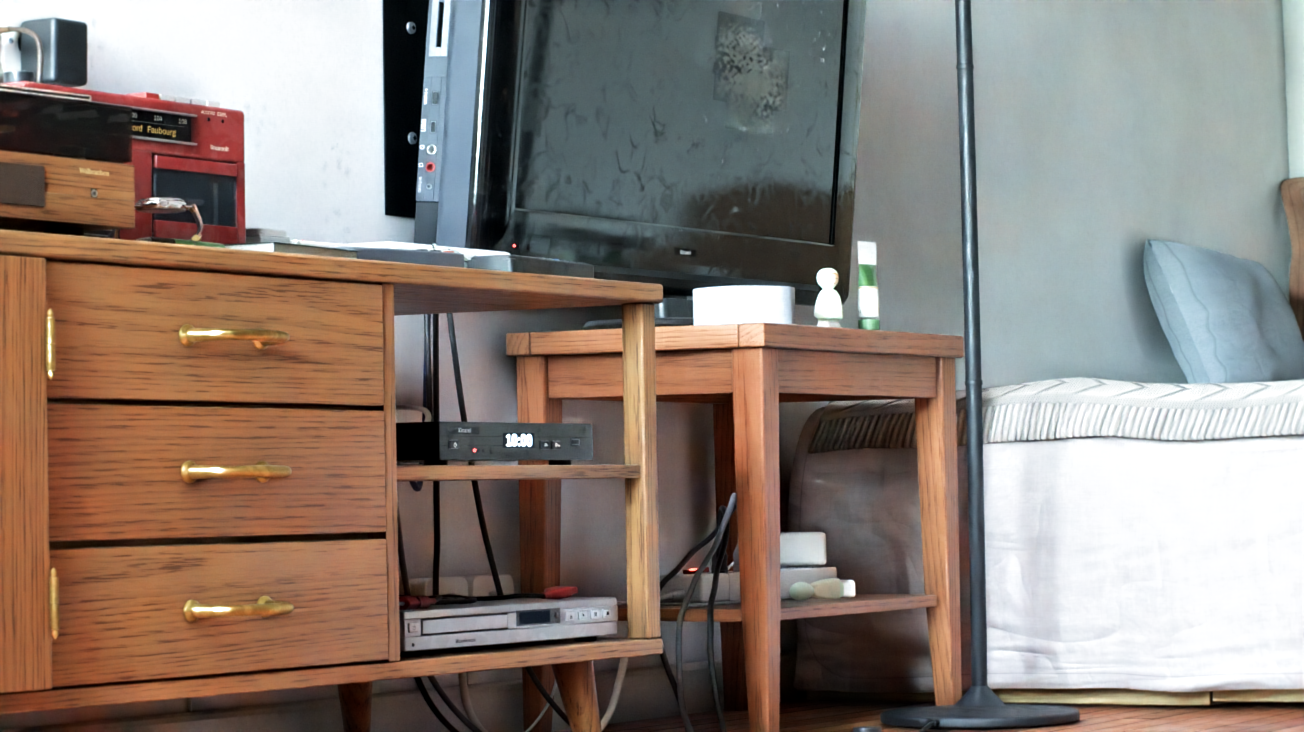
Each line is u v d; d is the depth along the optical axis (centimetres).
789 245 417.0
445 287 303.8
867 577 419.2
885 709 413.9
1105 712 399.9
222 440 275.3
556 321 393.0
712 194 401.1
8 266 251.5
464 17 361.9
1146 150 547.3
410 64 369.7
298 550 283.3
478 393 378.5
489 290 309.8
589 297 324.2
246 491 277.7
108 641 261.7
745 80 406.2
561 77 371.8
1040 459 409.9
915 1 477.3
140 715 325.5
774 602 363.9
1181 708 403.6
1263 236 591.6
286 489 282.3
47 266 257.7
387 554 294.6
